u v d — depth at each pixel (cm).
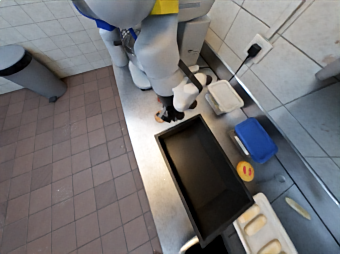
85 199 101.3
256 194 38.4
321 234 35.4
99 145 124.8
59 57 138.6
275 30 33.4
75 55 145.2
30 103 141.8
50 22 107.5
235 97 50.3
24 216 91.8
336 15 23.2
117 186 108.3
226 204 31.8
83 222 93.7
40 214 93.5
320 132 32.0
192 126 49.0
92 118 138.8
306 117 34.2
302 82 32.5
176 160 43.0
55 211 95.4
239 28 45.2
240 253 32.4
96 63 168.3
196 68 63.5
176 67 18.1
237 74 54.0
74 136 127.1
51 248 84.5
